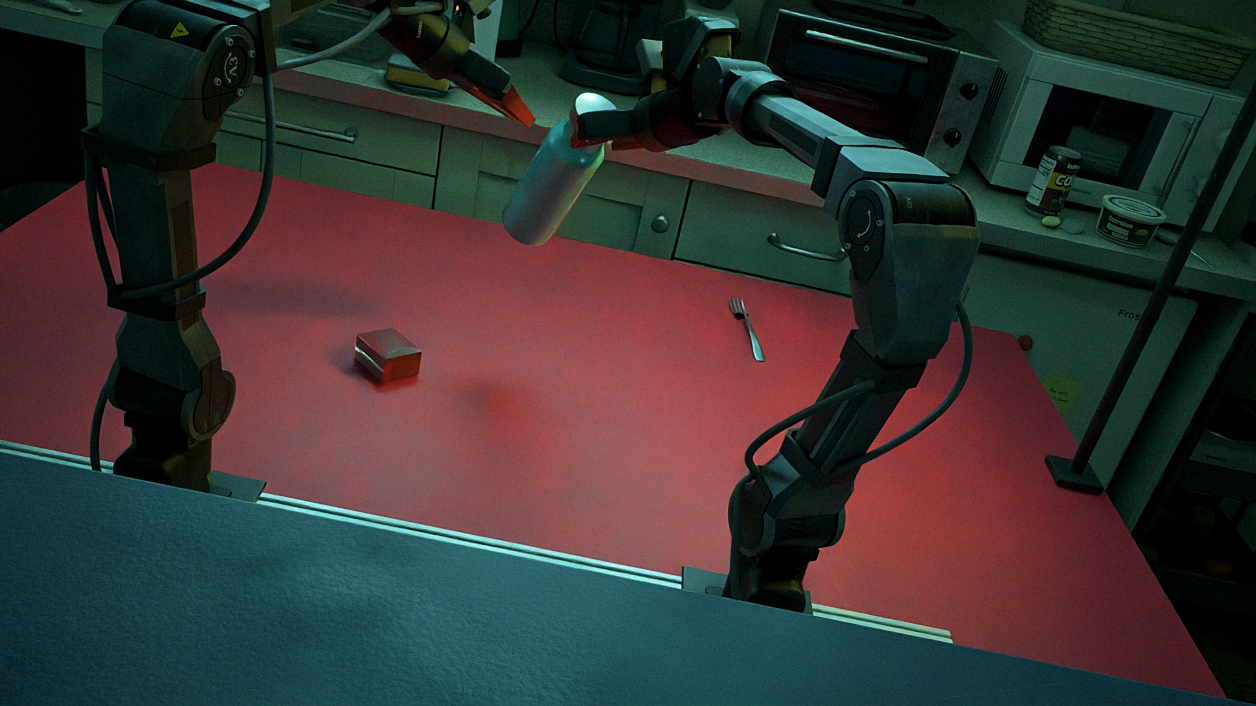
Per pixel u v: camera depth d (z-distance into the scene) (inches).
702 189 74.65
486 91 43.15
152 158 29.97
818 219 75.18
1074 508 53.32
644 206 75.46
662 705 5.99
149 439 35.64
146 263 32.18
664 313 63.29
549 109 75.61
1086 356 79.69
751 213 75.26
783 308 67.54
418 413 48.67
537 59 87.43
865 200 30.26
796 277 77.29
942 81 77.08
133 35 30.02
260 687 5.53
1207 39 77.87
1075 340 79.15
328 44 87.32
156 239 31.55
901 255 29.60
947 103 77.86
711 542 44.75
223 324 51.94
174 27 30.01
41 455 39.80
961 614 43.98
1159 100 76.76
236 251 31.60
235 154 75.40
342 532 6.71
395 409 48.57
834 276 77.09
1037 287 77.40
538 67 85.23
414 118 72.45
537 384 53.10
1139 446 85.94
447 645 6.05
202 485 37.36
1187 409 80.43
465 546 6.84
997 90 82.92
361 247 62.65
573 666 6.11
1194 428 87.13
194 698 5.39
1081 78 76.36
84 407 44.00
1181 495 107.56
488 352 54.89
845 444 32.41
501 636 6.20
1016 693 6.69
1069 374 80.45
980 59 76.30
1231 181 79.15
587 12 86.13
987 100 84.76
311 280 57.78
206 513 6.60
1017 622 44.28
